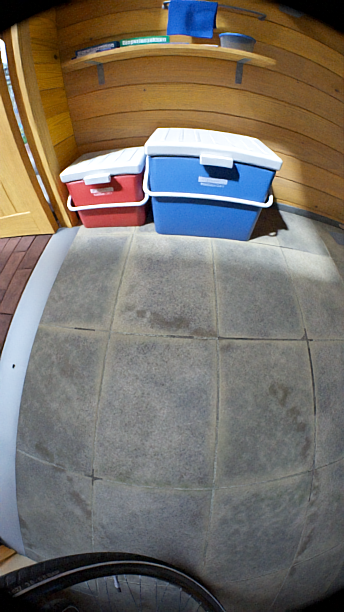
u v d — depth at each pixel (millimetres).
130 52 214
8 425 380
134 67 312
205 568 200
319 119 377
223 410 441
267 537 242
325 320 557
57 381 466
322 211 790
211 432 417
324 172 592
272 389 461
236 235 691
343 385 447
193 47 192
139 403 451
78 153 641
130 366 495
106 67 295
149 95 430
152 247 692
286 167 639
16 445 362
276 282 625
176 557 229
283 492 316
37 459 355
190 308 575
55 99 340
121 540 256
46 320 553
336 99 256
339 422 393
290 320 557
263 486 334
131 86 389
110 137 592
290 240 739
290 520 262
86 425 417
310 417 414
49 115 363
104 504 313
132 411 441
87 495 322
